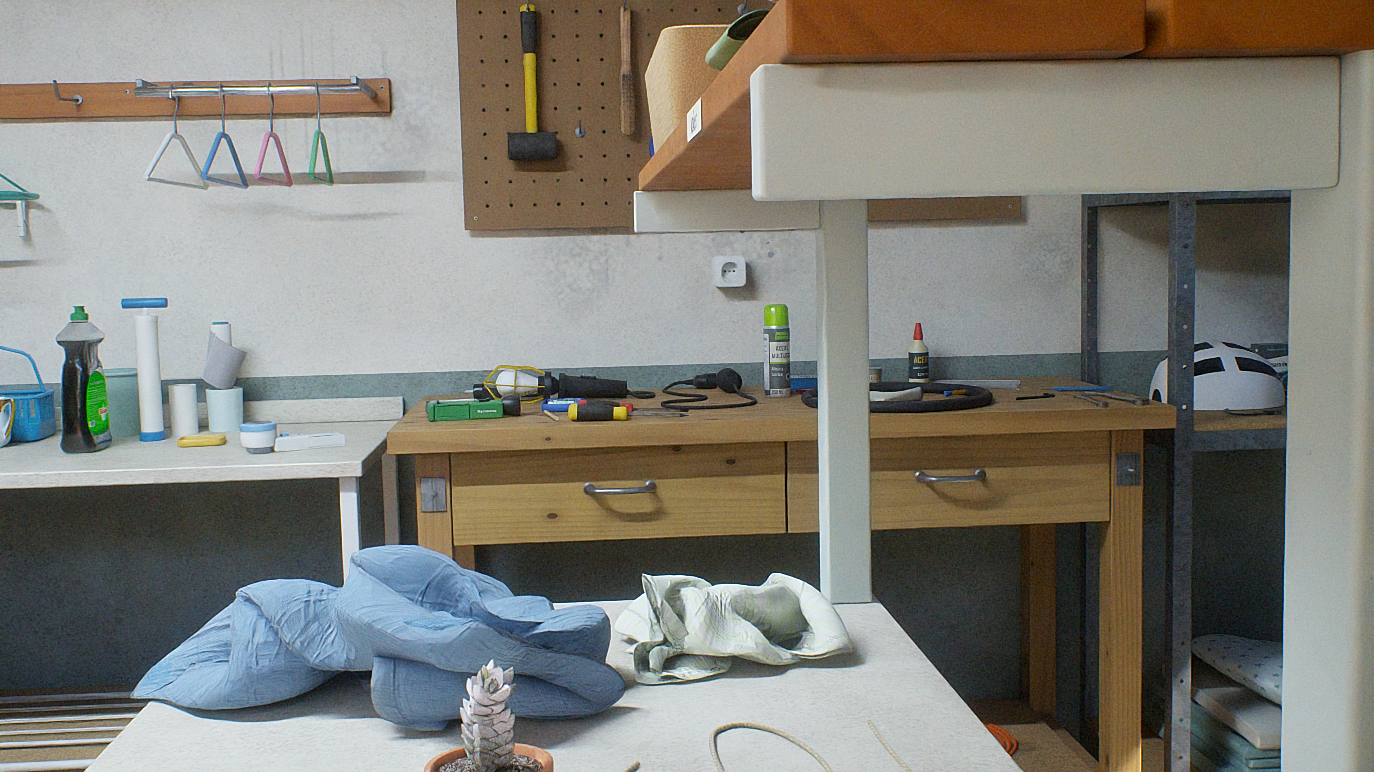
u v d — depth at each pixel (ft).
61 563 9.772
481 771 2.590
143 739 3.422
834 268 4.436
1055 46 1.321
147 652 9.872
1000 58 1.366
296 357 9.759
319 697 3.714
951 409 8.232
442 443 7.922
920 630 10.264
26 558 9.752
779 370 9.129
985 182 1.386
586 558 10.036
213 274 9.666
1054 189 1.392
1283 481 10.359
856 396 4.479
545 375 9.166
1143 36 1.326
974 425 8.135
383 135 9.663
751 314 9.961
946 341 10.081
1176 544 8.631
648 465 8.190
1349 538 1.418
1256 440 8.615
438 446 7.922
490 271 9.801
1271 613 10.447
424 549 3.782
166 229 9.616
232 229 9.648
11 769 8.090
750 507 8.257
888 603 10.228
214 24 9.514
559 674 3.495
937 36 1.312
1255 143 1.402
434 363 9.832
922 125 1.376
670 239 9.871
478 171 9.648
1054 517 8.396
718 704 3.581
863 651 4.013
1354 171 1.386
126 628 9.846
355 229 9.708
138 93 8.673
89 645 9.838
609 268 9.859
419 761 3.230
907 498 8.320
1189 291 8.489
